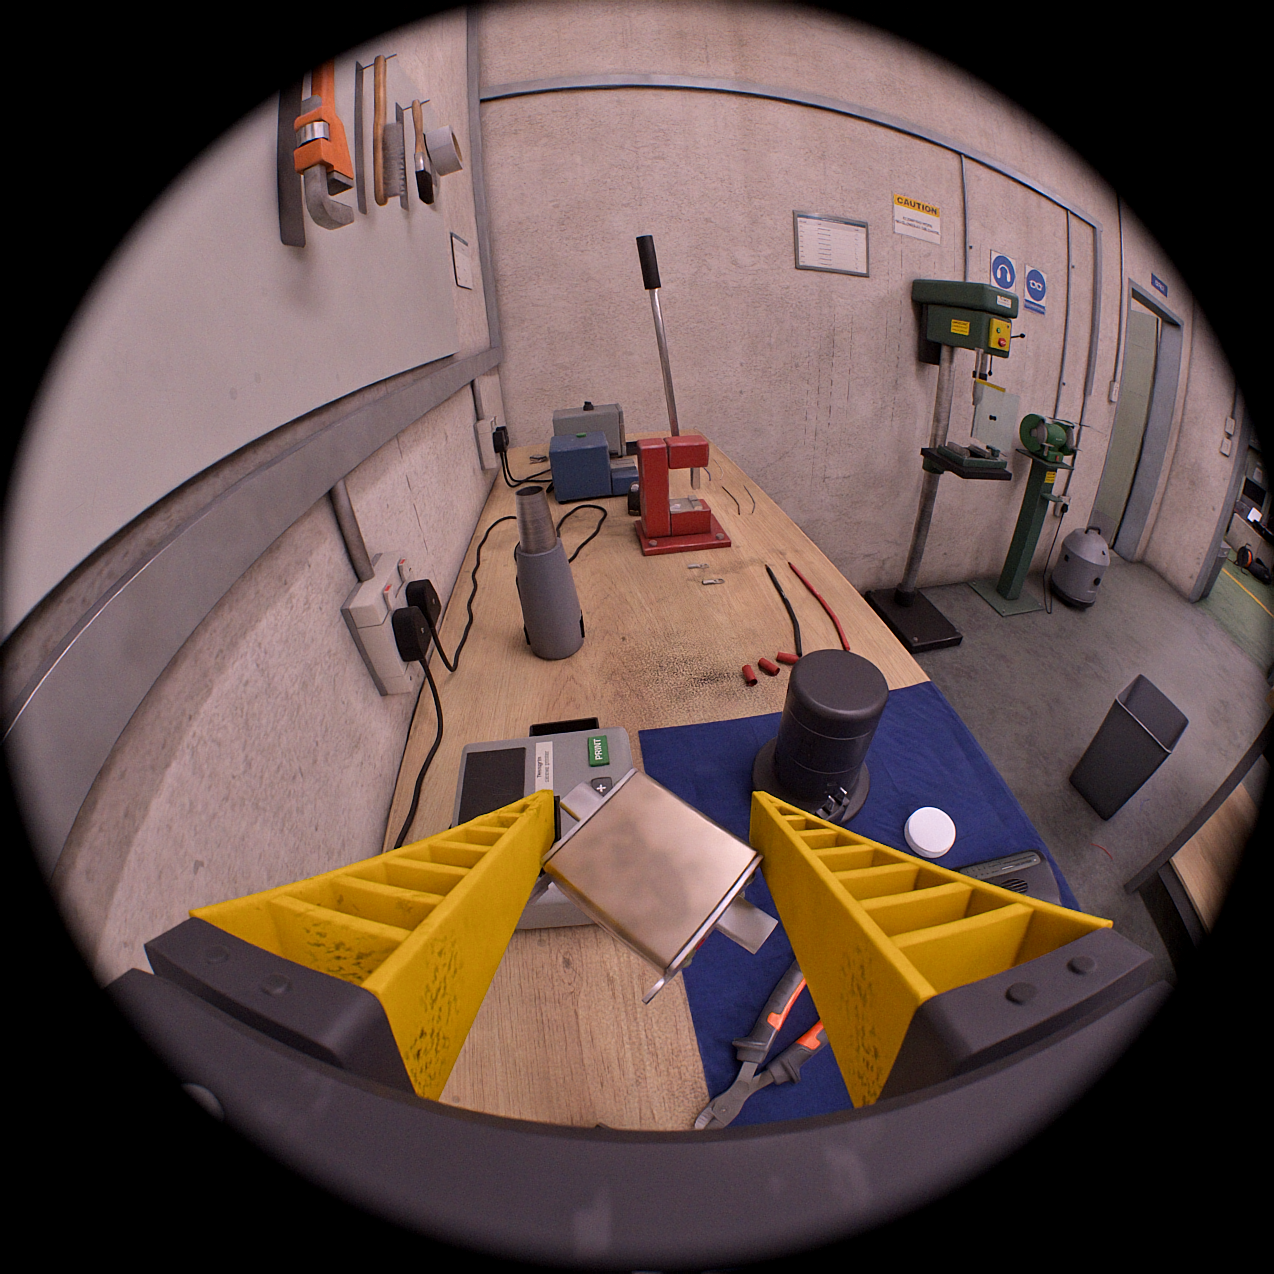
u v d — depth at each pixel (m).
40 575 0.093
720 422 1.766
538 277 1.360
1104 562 1.880
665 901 0.121
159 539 0.196
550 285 1.384
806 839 0.110
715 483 1.205
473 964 0.075
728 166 1.160
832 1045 0.061
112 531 0.143
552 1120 0.231
